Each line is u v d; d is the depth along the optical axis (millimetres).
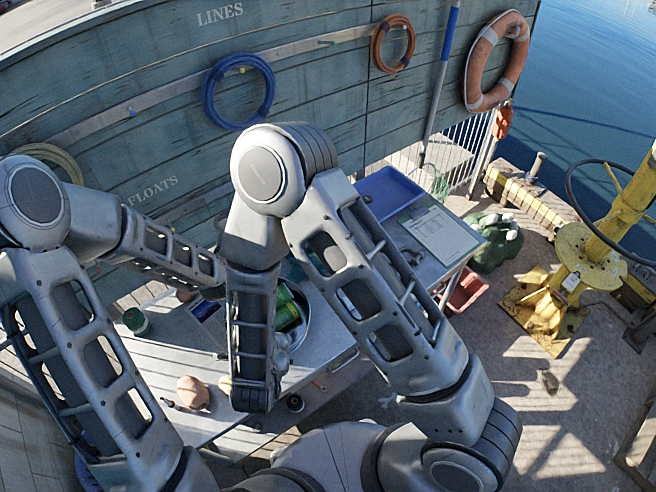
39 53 594
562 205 2422
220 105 1008
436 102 1598
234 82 984
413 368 402
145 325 1180
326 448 617
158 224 510
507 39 1676
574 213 2368
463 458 394
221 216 804
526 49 1673
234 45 903
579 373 1896
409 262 1406
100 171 888
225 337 1210
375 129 1528
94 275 1084
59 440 1406
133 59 757
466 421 387
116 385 316
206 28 822
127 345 1181
